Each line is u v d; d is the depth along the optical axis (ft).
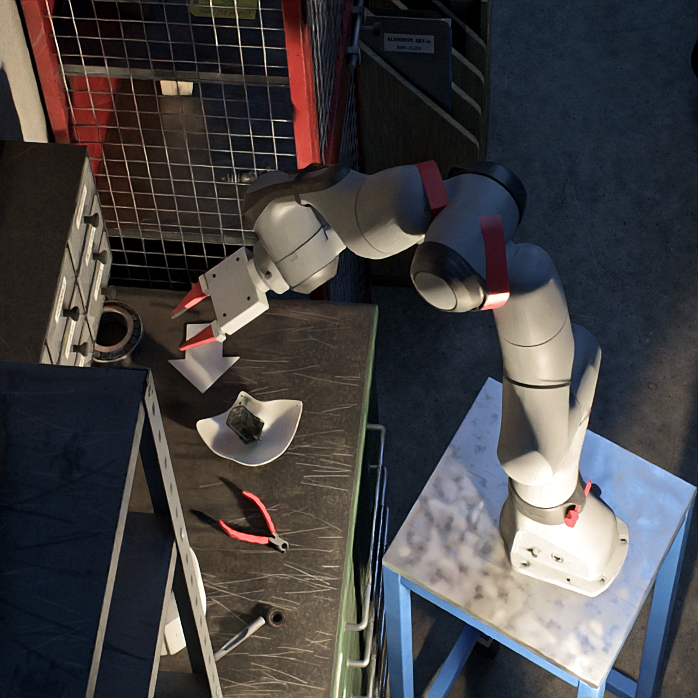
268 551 9.928
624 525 9.858
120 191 10.631
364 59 12.687
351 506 10.061
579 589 9.672
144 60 9.916
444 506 10.012
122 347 10.568
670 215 14.892
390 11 13.128
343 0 11.391
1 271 8.864
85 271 9.551
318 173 8.871
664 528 9.868
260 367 10.569
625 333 14.303
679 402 13.942
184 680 8.182
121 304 10.743
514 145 15.370
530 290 8.239
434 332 14.405
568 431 8.813
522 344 8.445
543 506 9.437
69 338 9.102
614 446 10.156
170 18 10.072
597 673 9.443
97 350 10.559
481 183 8.327
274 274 9.606
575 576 9.710
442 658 12.923
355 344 10.618
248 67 9.849
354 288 14.102
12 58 9.497
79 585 5.929
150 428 6.447
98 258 9.490
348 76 11.694
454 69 13.518
